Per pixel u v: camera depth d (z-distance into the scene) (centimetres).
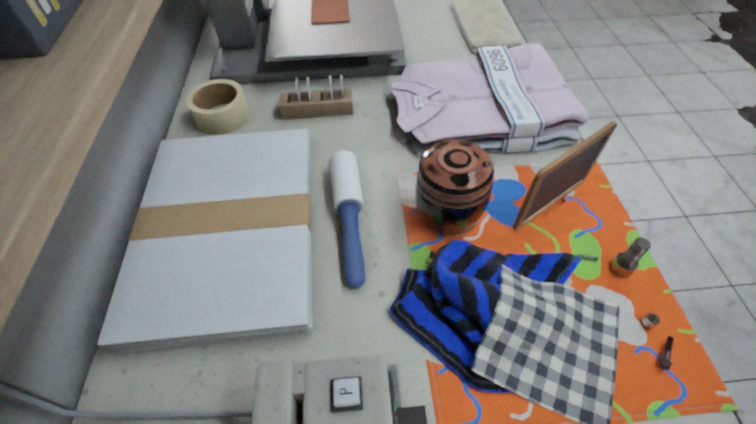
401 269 58.0
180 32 86.4
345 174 63.2
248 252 56.5
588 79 235.6
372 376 38.0
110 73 24.8
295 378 38.0
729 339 142.6
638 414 46.2
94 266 53.2
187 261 55.7
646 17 277.5
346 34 82.3
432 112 72.5
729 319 147.0
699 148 200.3
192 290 53.1
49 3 25.5
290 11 88.4
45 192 18.9
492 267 54.2
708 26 270.2
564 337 50.3
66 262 48.2
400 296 54.9
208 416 46.0
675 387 47.9
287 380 37.0
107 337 49.4
